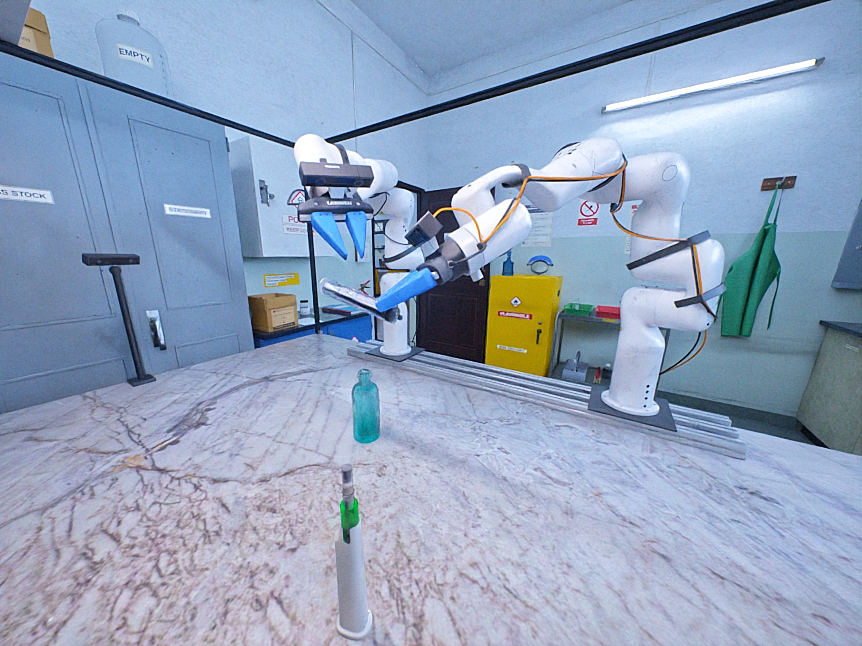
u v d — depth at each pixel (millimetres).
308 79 2166
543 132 2861
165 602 364
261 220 1753
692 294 604
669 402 2744
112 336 1146
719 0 2104
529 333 2862
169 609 357
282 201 1844
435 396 898
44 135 949
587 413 783
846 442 1816
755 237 2246
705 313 612
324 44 2233
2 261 917
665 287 679
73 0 1248
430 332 3899
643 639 332
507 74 2930
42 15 1003
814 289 2140
